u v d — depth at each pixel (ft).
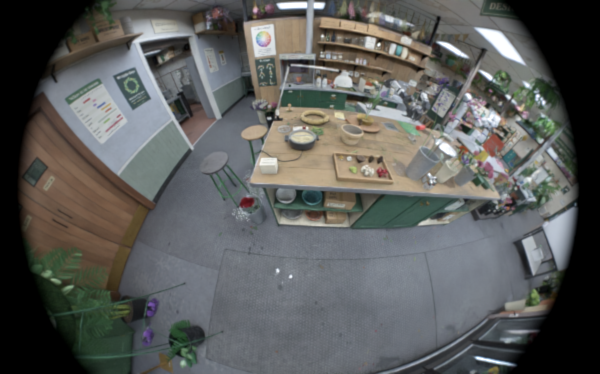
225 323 2.811
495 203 3.455
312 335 2.736
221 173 6.436
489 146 2.689
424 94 3.153
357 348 2.381
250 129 4.947
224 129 9.246
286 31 4.931
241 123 9.671
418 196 2.497
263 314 3.094
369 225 4.198
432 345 1.851
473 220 4.468
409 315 2.731
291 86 6.623
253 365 2.095
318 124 3.489
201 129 9.625
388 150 2.940
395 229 4.642
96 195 2.262
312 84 6.805
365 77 6.741
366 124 3.371
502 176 2.829
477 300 2.187
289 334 2.759
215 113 10.020
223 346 2.353
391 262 3.900
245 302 3.273
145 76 3.220
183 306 2.905
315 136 2.703
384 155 2.811
